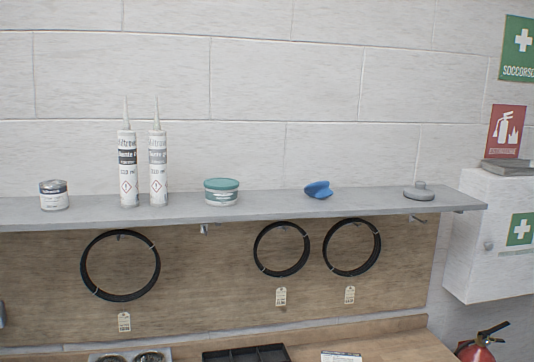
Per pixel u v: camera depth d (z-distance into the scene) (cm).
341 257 157.5
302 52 134.8
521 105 161.5
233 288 149.5
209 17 125.0
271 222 146.4
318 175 147.9
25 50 114.4
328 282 159.0
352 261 159.2
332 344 163.6
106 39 119.4
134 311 142.3
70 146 124.7
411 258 165.8
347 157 148.8
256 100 135.2
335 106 142.5
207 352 150.8
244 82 132.7
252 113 136.0
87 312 138.1
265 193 139.2
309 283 157.0
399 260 164.6
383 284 165.8
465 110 155.9
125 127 114.5
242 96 133.7
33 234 127.0
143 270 139.2
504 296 165.9
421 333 172.7
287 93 137.1
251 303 153.0
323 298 160.4
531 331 200.2
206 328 151.0
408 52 143.9
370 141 149.4
